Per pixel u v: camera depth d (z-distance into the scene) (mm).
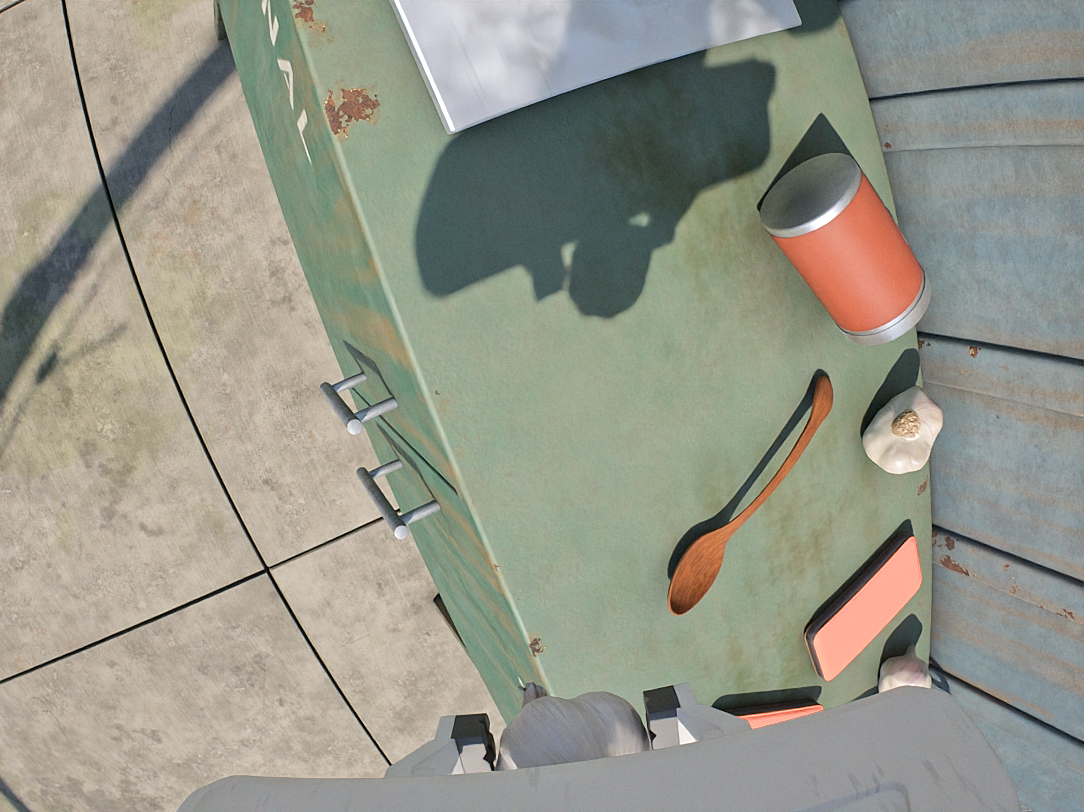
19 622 1119
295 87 422
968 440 524
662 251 412
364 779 156
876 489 535
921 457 474
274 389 1302
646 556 445
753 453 467
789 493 489
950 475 557
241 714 1362
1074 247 364
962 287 475
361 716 1483
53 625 1156
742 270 439
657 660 466
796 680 539
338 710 1457
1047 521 460
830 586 532
